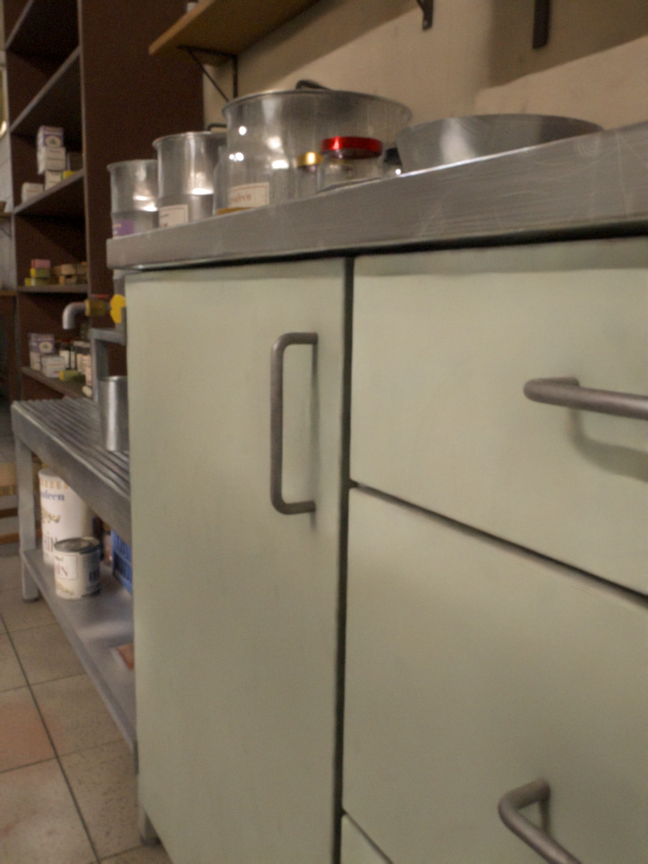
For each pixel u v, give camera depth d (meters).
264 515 0.681
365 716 0.555
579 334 0.362
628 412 0.298
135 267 0.907
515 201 0.362
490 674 0.434
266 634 0.695
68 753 1.418
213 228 0.678
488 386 0.419
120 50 2.122
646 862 0.350
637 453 0.339
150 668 1.027
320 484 0.589
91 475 1.292
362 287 0.519
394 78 1.458
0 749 1.427
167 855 1.163
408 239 0.437
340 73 1.619
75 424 1.687
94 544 1.777
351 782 0.580
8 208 5.489
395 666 0.517
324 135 1.194
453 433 0.447
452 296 0.439
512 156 0.361
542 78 1.145
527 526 0.401
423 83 1.385
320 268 0.566
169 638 0.945
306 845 0.654
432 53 1.358
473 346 0.427
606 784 0.367
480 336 0.421
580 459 0.367
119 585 1.835
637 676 0.347
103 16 2.087
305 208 0.534
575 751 0.383
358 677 0.560
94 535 1.969
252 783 0.748
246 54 1.999
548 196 0.344
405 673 0.507
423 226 0.423
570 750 0.385
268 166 1.216
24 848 1.173
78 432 1.590
